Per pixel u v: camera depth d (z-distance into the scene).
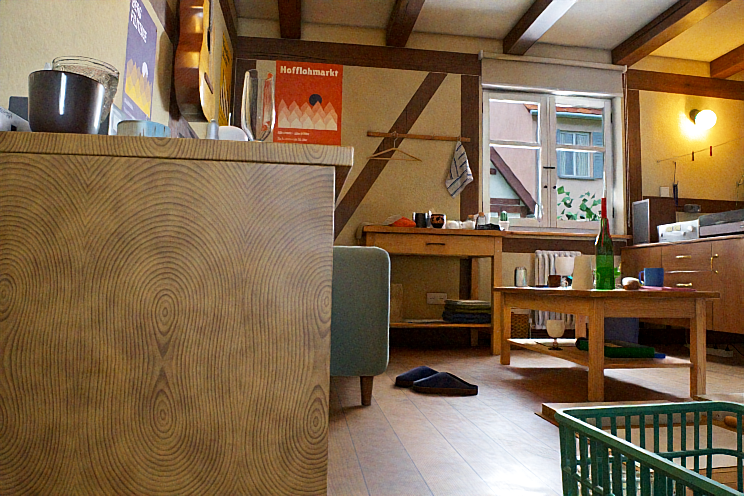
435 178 4.025
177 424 0.552
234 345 0.565
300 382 0.572
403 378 2.366
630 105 4.284
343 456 1.392
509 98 4.250
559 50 4.234
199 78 1.987
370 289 1.955
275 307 0.574
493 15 3.797
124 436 0.544
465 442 1.535
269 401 0.566
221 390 0.560
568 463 0.883
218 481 0.554
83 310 0.547
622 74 4.294
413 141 4.022
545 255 3.980
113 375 0.547
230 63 3.626
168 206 0.566
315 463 0.568
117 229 0.557
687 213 4.290
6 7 0.902
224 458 0.556
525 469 1.311
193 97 2.013
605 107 4.358
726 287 3.070
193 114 2.100
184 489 0.548
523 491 1.168
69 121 0.621
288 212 0.582
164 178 0.567
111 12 1.407
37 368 0.537
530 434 1.624
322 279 0.582
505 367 2.944
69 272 0.548
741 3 3.459
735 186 4.369
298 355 0.573
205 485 0.552
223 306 0.567
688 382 2.516
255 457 0.560
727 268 3.068
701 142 4.353
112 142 0.562
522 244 4.080
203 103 2.069
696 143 4.346
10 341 0.535
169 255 0.563
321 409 0.573
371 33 4.036
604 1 3.541
